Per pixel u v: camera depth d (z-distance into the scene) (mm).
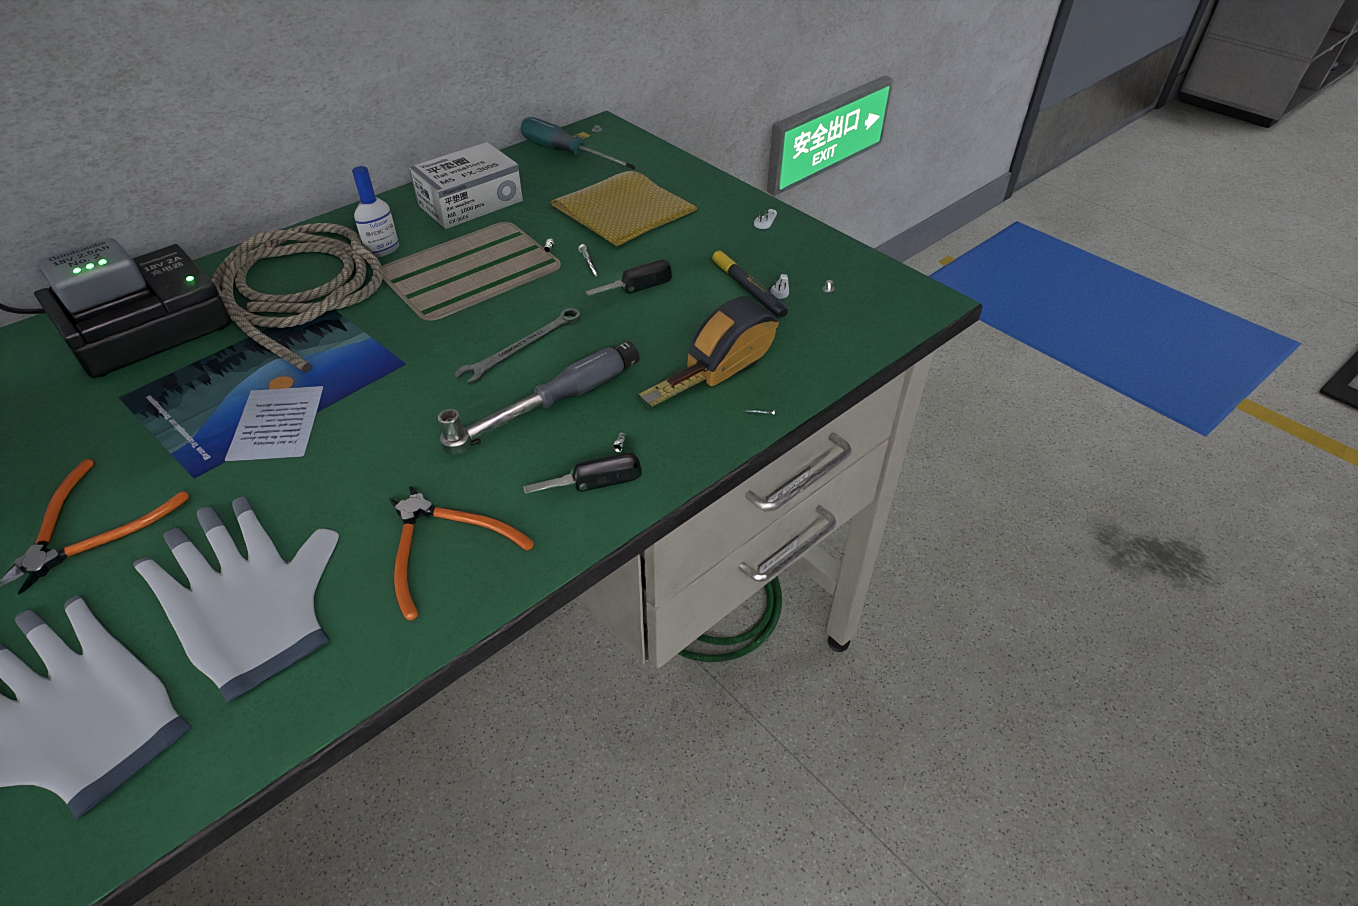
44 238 1010
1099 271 2390
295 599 723
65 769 622
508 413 862
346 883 1281
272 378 928
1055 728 1449
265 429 871
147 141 1026
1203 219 2581
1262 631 1583
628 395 909
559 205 1175
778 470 974
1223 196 2673
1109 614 1607
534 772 1395
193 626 703
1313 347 2156
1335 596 1637
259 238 1087
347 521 788
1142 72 2855
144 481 823
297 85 1102
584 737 1437
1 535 778
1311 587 1651
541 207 1181
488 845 1316
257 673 675
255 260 1079
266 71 1070
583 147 1271
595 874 1287
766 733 1441
